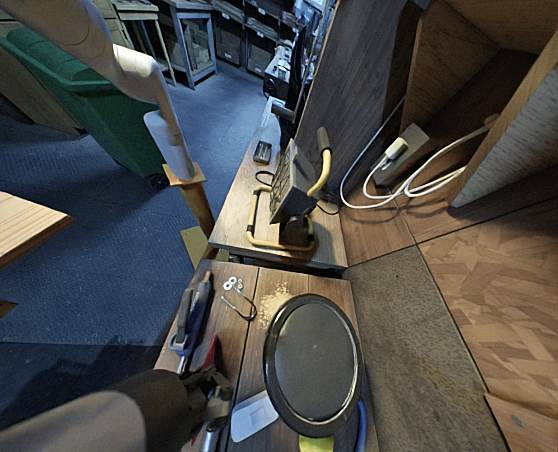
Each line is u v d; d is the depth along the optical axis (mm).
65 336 753
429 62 247
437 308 239
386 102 346
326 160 238
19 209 237
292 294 377
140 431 71
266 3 3106
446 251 243
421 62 247
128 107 866
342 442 267
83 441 55
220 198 1499
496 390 172
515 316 170
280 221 375
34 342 715
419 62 247
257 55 3709
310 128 409
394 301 310
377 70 302
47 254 888
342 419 196
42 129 1285
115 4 1358
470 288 209
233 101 2715
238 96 2895
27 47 666
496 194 203
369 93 334
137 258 1019
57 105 1154
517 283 173
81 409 64
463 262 221
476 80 252
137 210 1184
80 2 168
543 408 145
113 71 281
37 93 1092
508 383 166
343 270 501
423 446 222
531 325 160
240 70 3732
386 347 306
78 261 916
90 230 1017
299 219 306
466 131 251
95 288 878
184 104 2166
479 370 187
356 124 391
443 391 214
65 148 1262
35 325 741
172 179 548
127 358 779
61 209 1027
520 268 173
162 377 103
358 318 395
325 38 304
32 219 235
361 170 471
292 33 3418
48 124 1296
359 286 415
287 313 242
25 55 662
